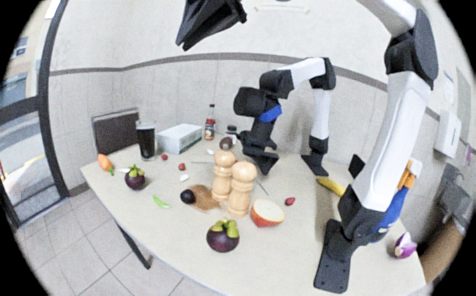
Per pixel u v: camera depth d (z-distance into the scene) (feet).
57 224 1.462
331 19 1.665
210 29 0.488
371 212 0.471
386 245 0.617
